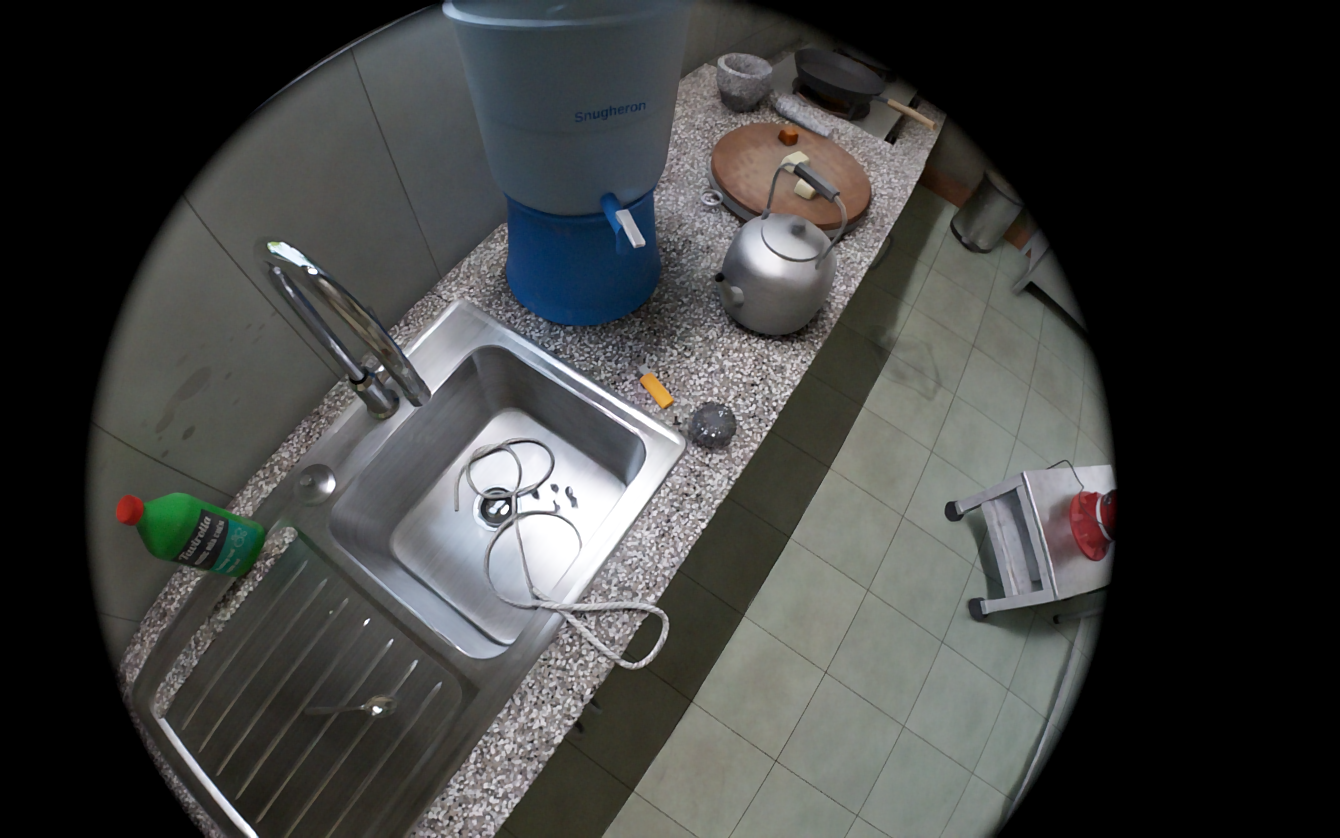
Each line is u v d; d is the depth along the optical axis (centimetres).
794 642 133.8
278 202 46.2
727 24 95.4
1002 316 173.7
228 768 52.9
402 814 51.4
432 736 54.9
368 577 60.7
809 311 67.2
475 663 57.2
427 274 73.6
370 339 36.7
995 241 177.9
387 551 78.2
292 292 44.5
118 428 43.1
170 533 46.2
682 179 85.1
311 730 54.9
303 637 58.7
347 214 54.9
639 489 64.4
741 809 119.5
